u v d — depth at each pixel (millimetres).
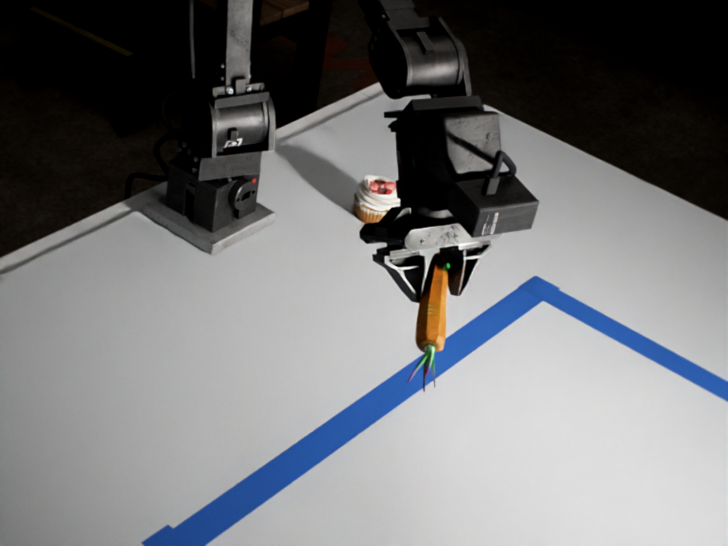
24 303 1816
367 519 1598
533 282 2013
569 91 4419
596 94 4429
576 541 1617
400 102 2376
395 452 1692
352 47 4448
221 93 1872
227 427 1686
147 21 3891
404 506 1623
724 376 1902
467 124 1418
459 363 1844
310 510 1597
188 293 1881
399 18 1499
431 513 1620
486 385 1816
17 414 1653
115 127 3872
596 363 1885
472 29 4672
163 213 1988
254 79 1903
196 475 1615
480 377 1827
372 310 1908
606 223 2166
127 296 1857
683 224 2195
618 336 1940
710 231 2190
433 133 1424
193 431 1672
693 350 1939
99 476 1592
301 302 1900
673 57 4719
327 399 1751
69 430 1644
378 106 2354
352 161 2204
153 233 1977
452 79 1480
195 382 1741
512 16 4795
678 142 4257
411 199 1487
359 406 1749
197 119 1904
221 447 1657
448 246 1500
